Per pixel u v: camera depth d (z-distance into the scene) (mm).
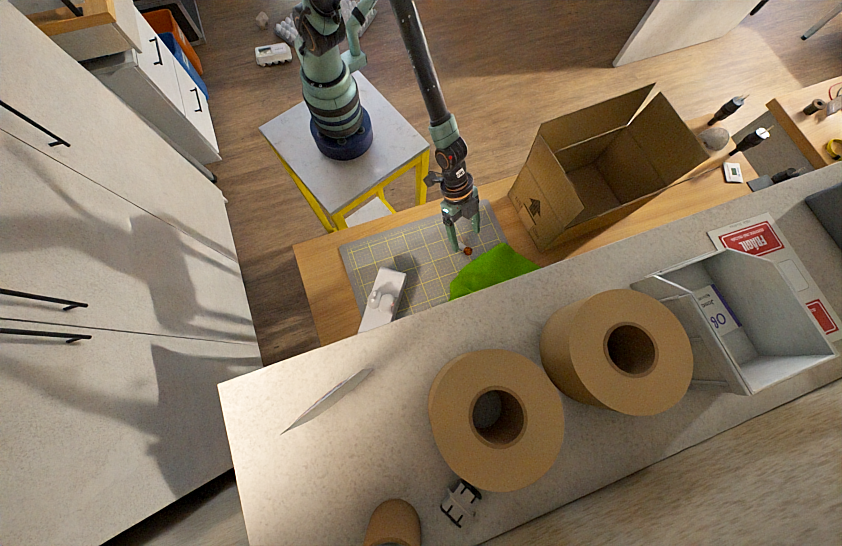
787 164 1036
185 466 819
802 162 1001
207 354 1068
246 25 2060
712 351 260
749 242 342
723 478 237
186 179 1337
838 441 231
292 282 1624
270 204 1734
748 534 185
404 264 735
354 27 623
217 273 1319
